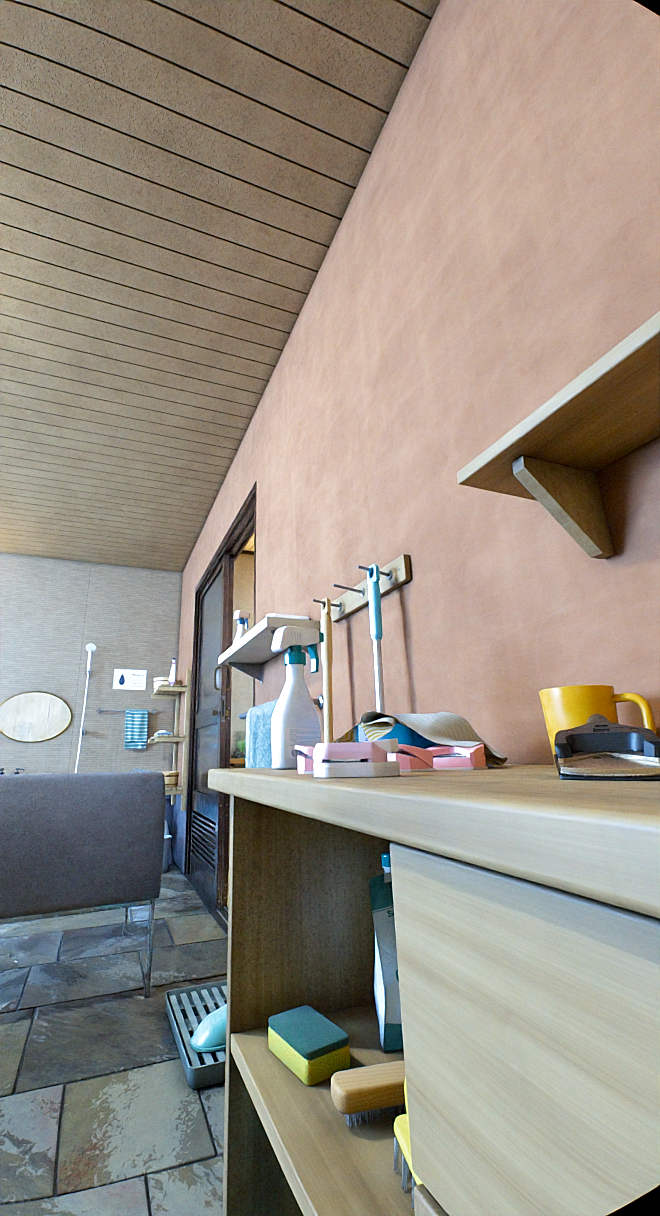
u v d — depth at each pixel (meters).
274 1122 0.498
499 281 0.887
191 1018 1.430
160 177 1.527
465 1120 0.228
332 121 1.399
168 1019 1.502
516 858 0.196
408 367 1.160
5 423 2.637
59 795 1.679
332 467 1.539
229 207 1.612
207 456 2.964
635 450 0.619
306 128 1.414
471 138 1.008
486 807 0.215
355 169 1.513
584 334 0.706
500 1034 0.213
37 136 1.424
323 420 1.648
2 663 4.060
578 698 0.541
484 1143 0.216
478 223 0.959
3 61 1.266
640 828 0.153
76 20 1.196
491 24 0.978
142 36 1.229
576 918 0.185
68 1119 1.098
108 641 4.405
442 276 1.059
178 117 1.386
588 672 0.652
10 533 3.933
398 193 1.287
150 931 1.695
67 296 1.914
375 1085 0.499
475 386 0.924
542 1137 0.190
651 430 0.578
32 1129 1.066
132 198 1.583
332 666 1.409
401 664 1.077
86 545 4.180
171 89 1.328
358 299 1.466
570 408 0.538
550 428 0.571
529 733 0.734
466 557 0.906
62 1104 1.149
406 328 1.184
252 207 1.613
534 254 0.812
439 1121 0.244
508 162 0.894
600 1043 0.173
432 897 0.263
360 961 0.740
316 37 1.236
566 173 0.766
